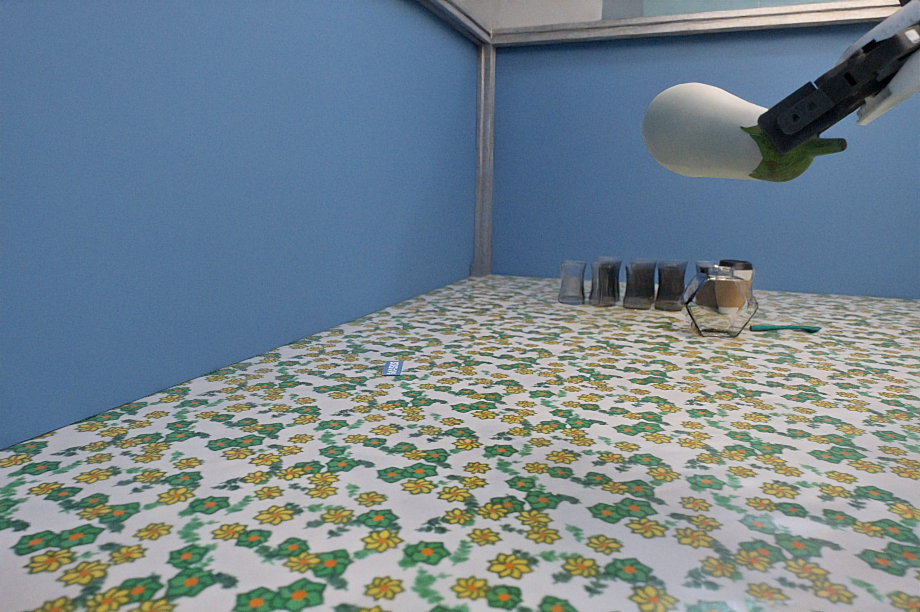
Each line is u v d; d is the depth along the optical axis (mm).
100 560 396
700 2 2825
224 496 480
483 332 1063
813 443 600
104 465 532
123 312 672
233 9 797
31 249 572
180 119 727
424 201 1425
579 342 1000
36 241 576
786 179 452
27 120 560
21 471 518
